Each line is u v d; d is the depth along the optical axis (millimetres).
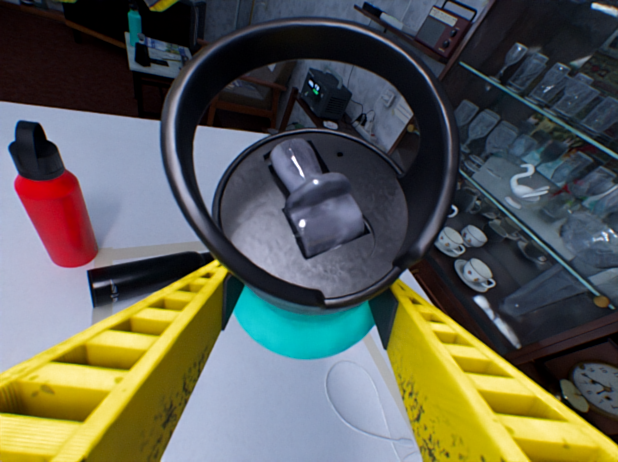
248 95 2301
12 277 461
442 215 54
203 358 63
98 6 2372
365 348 617
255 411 459
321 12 2008
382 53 55
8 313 427
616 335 762
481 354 54
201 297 61
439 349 53
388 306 78
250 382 486
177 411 51
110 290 440
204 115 2570
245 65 55
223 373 480
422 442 53
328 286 58
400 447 504
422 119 58
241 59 53
